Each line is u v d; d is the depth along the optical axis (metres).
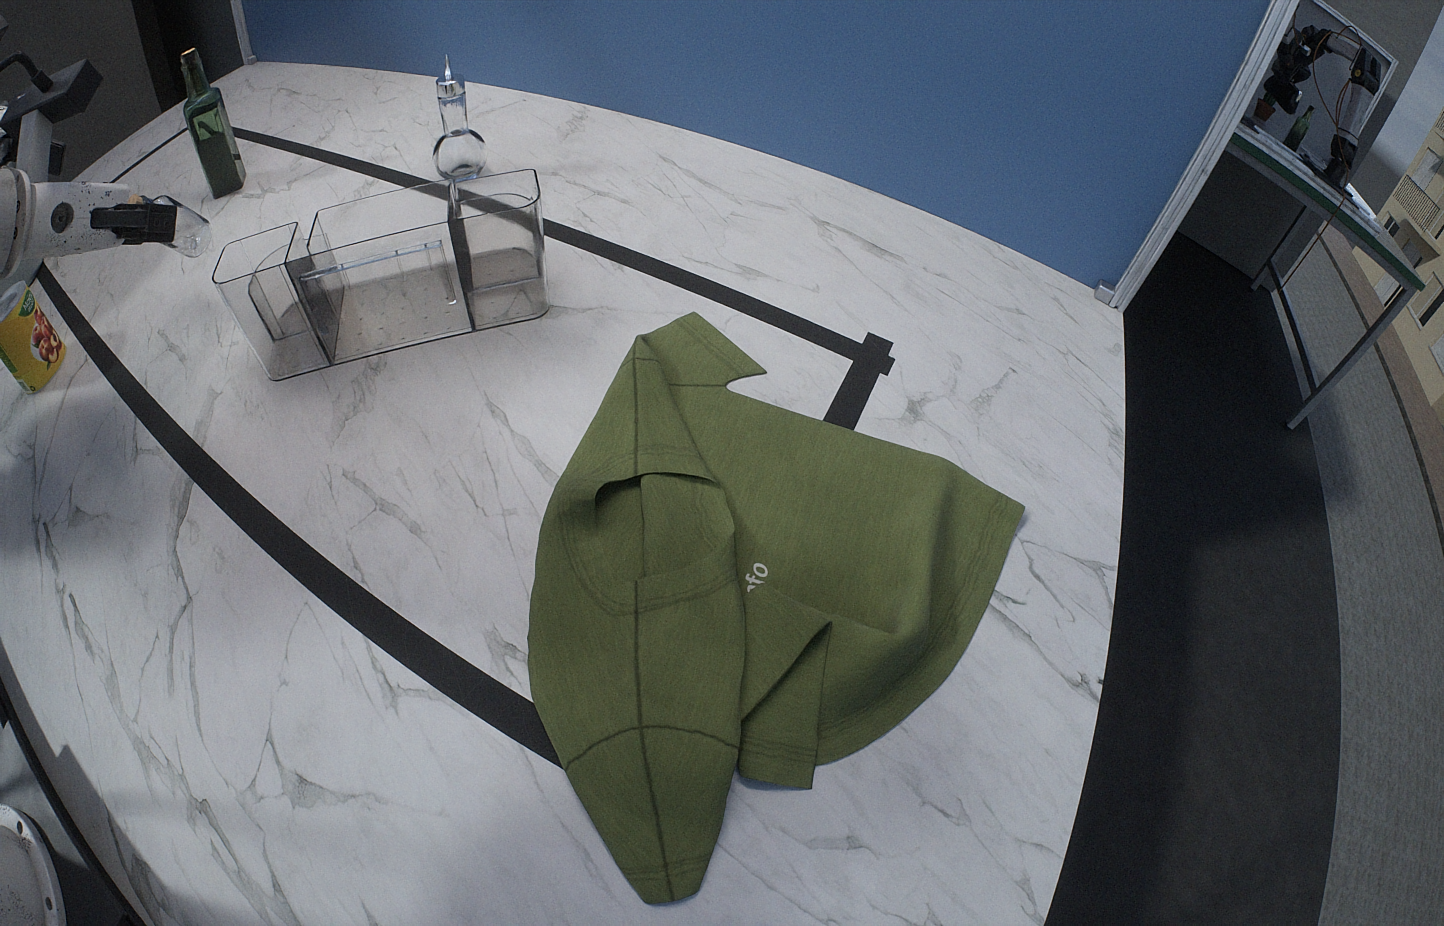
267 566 0.319
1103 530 0.432
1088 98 0.482
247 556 0.319
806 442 0.436
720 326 0.497
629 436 0.412
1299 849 0.919
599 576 0.356
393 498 0.365
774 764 0.302
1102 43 0.435
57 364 0.360
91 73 0.173
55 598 0.253
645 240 0.553
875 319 0.530
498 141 0.646
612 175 0.618
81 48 0.806
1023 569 0.402
